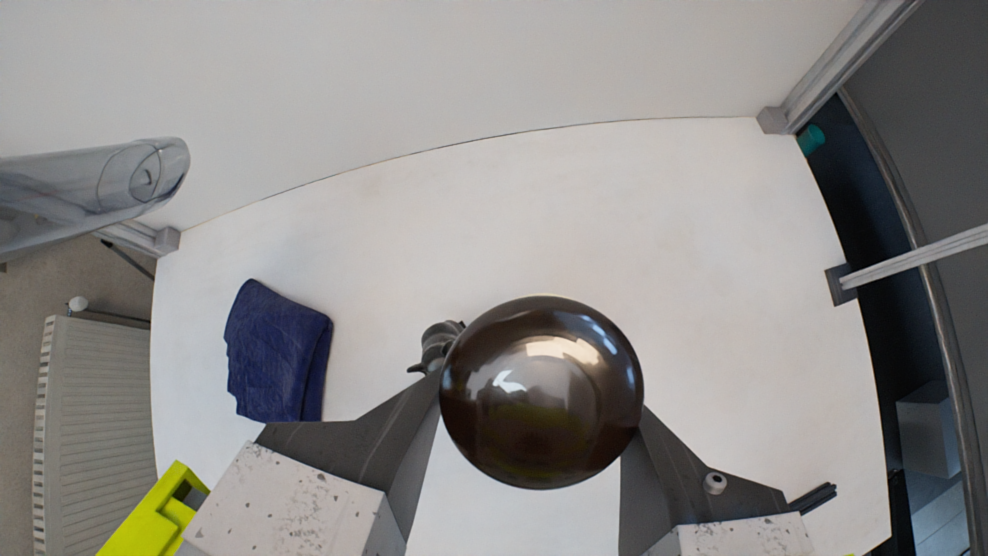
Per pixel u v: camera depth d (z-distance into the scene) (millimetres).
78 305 636
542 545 338
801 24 278
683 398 378
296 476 58
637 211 440
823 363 373
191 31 185
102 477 606
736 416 366
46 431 487
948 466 613
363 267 434
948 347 491
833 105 1522
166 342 415
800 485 331
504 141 473
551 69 364
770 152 462
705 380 381
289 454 64
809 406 360
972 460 400
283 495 53
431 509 354
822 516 313
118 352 795
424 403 96
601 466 95
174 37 181
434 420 104
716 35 313
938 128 445
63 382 569
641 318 405
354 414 386
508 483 97
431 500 357
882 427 846
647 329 401
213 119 288
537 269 425
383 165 472
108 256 864
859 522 301
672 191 446
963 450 428
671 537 58
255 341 379
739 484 70
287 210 463
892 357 913
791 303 399
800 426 354
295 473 59
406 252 436
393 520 67
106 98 194
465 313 414
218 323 421
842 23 265
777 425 358
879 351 926
